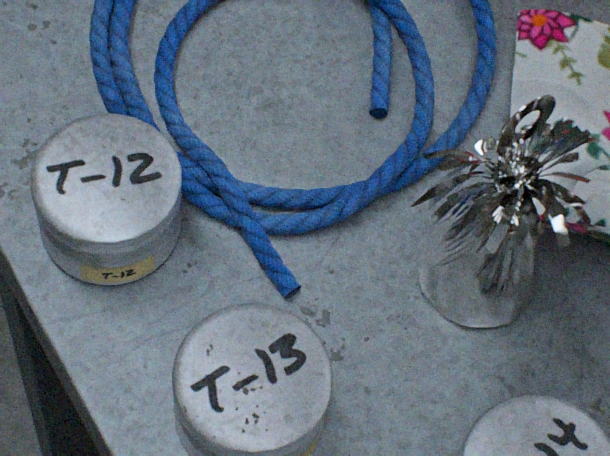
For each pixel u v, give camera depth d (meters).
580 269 0.658
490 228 0.593
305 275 0.647
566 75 0.702
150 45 0.702
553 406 0.574
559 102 0.690
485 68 0.697
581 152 0.675
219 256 0.649
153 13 0.711
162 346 0.626
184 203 0.661
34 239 0.646
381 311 0.641
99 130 0.622
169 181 0.612
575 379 0.631
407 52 0.710
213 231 0.655
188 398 0.566
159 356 0.623
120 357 0.622
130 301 0.635
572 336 0.641
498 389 0.627
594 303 0.650
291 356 0.577
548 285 0.653
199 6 0.705
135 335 0.627
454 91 0.701
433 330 0.638
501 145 0.542
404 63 0.707
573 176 0.558
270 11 0.717
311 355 0.578
